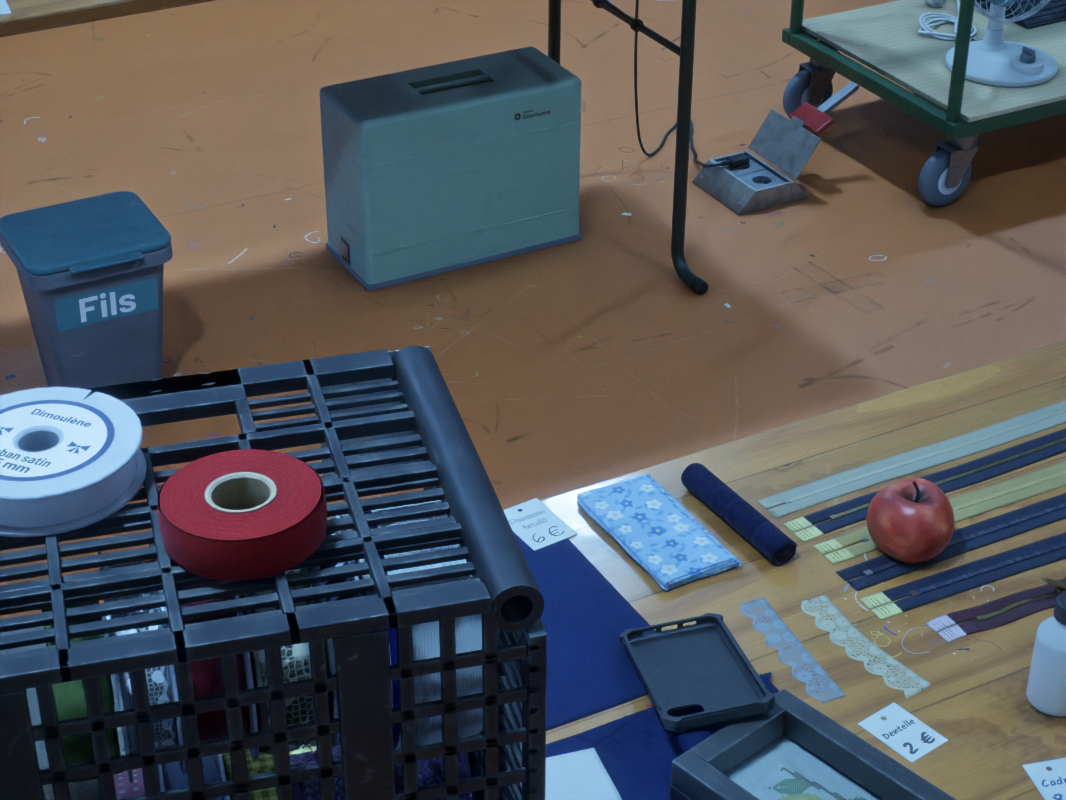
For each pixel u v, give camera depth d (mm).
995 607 1598
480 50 4690
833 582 1628
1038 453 1795
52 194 4002
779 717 1425
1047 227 3888
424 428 908
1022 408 1864
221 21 4850
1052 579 1632
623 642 1539
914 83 3960
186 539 794
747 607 1597
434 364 956
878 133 4279
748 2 4978
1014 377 1913
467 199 3661
